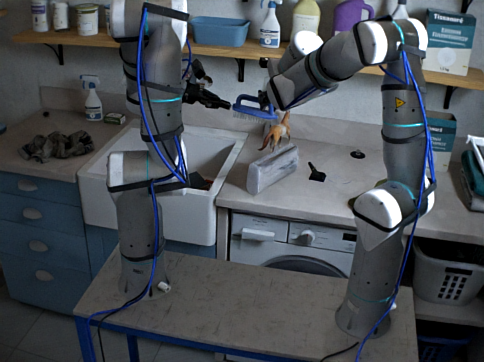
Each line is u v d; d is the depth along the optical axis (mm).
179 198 1932
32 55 2488
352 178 2072
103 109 2530
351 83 2223
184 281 1528
